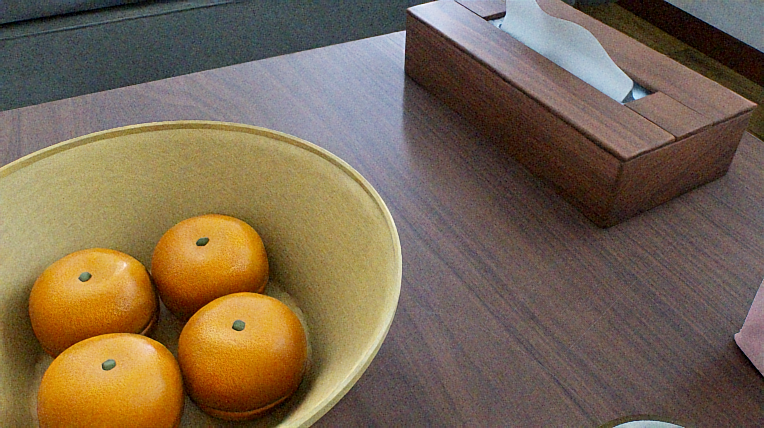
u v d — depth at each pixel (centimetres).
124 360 31.5
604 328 40.3
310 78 62.1
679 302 42.0
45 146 53.3
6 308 36.5
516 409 36.0
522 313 41.1
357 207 37.5
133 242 41.9
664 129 45.6
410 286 42.6
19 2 91.5
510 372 37.8
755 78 142.2
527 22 56.3
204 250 37.2
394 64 64.4
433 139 55.0
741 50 143.4
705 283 43.3
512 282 43.1
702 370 38.2
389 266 33.4
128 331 35.4
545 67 51.7
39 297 34.9
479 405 36.2
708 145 47.8
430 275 43.4
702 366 38.4
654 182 46.8
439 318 40.7
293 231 40.9
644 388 37.2
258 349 32.3
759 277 43.8
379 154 53.3
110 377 30.5
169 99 58.9
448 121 57.1
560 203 49.1
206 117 56.9
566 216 48.0
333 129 55.9
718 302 42.1
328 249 38.9
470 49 53.7
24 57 96.4
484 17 58.4
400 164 52.4
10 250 37.6
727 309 41.7
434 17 58.0
